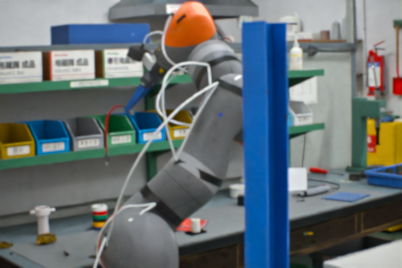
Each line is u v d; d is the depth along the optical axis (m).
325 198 3.105
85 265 2.190
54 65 2.549
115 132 2.878
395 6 5.885
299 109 3.479
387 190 3.265
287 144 0.661
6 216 2.768
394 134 5.489
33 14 5.898
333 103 3.969
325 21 6.517
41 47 2.810
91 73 2.654
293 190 3.258
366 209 3.106
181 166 1.654
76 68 2.610
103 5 6.330
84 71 2.633
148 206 1.675
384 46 6.022
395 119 5.847
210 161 1.656
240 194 3.192
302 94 3.794
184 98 3.224
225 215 2.849
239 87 1.663
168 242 1.587
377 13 6.042
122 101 3.014
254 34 0.627
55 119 2.766
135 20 6.562
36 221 2.811
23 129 2.553
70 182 2.882
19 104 2.712
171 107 3.181
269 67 0.662
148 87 2.102
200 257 2.509
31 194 2.772
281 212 0.673
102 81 2.641
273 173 0.676
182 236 2.528
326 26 6.514
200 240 2.474
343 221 3.006
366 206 3.040
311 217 2.812
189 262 2.478
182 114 3.016
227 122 1.660
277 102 0.665
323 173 3.767
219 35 2.065
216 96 1.672
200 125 1.675
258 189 0.642
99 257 1.665
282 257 0.677
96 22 6.299
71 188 2.887
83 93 2.891
